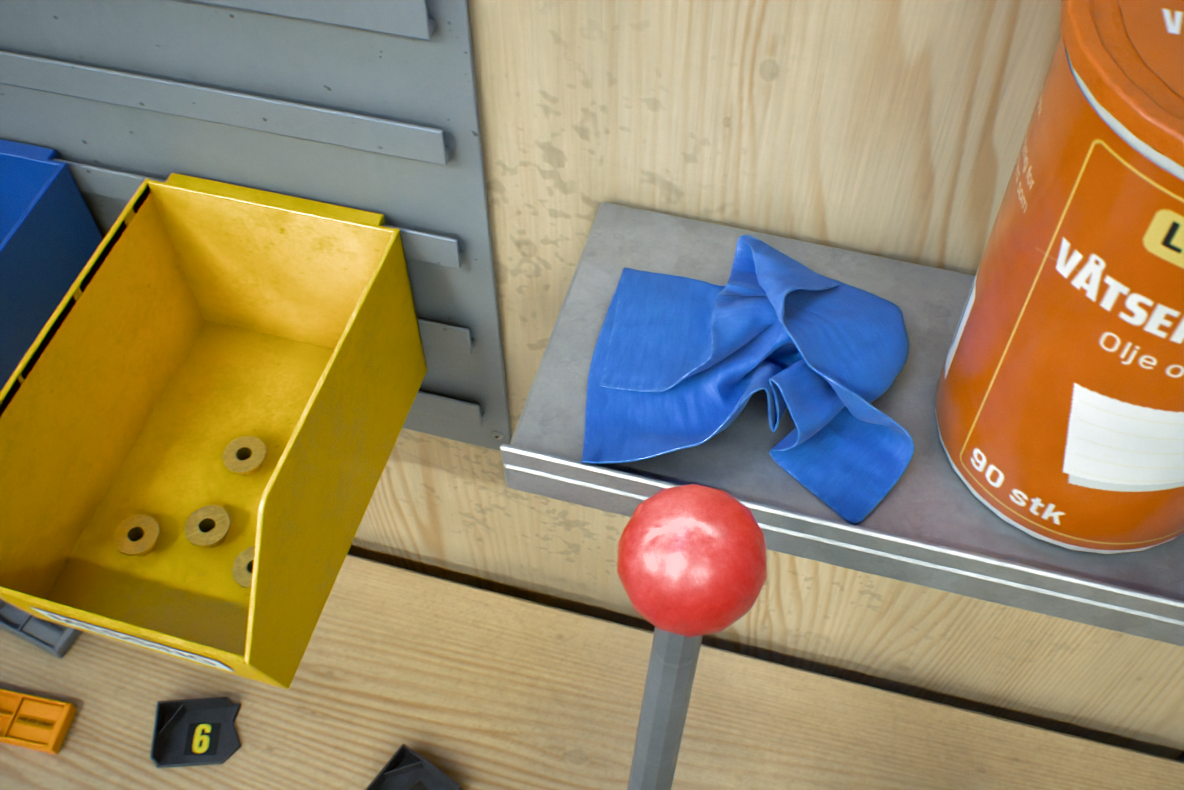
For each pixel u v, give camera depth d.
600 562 0.893
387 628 0.911
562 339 0.530
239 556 0.630
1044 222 0.376
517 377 0.729
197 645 0.552
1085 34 0.335
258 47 0.559
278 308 0.706
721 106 0.521
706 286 0.545
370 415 0.637
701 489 0.322
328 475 0.595
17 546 0.595
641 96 0.529
